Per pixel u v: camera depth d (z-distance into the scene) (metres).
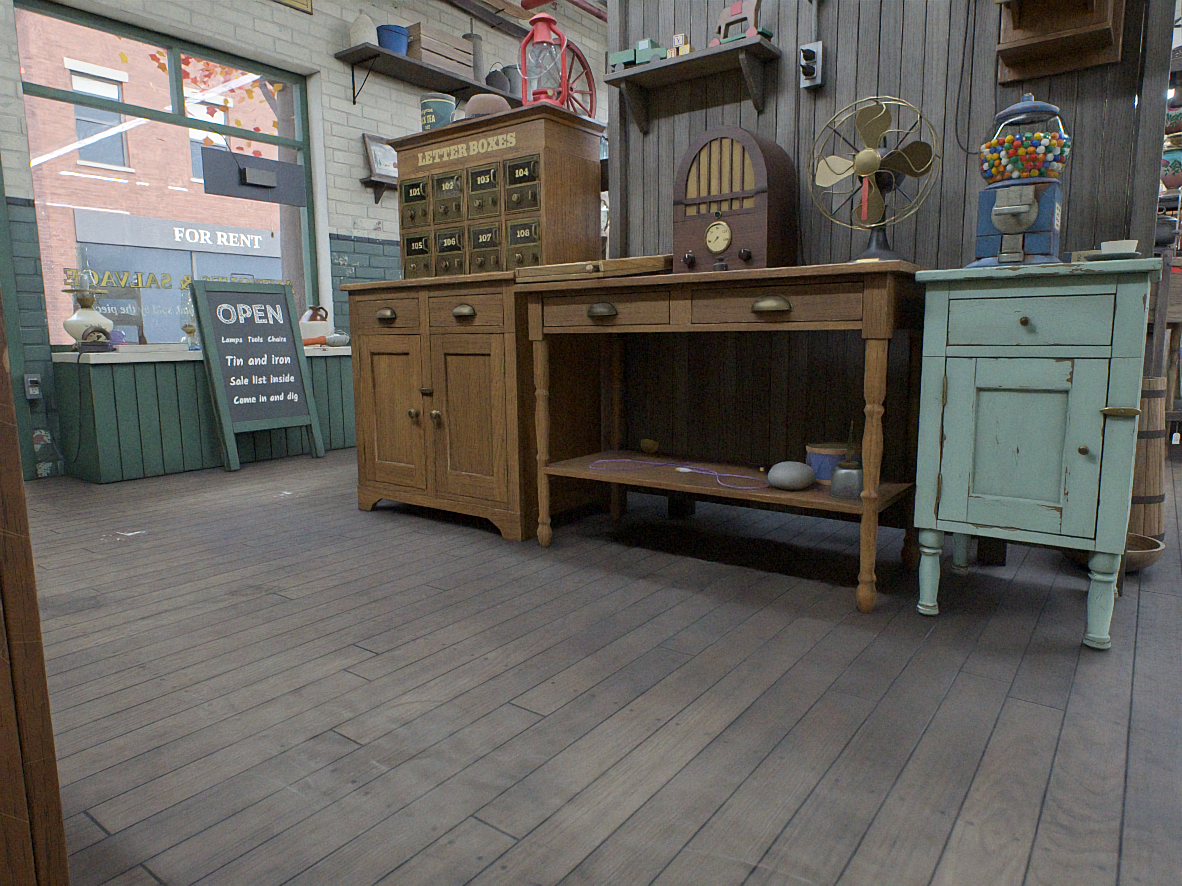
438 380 2.420
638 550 2.183
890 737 1.165
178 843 0.939
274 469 3.594
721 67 2.192
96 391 3.222
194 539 2.359
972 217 1.885
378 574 1.991
